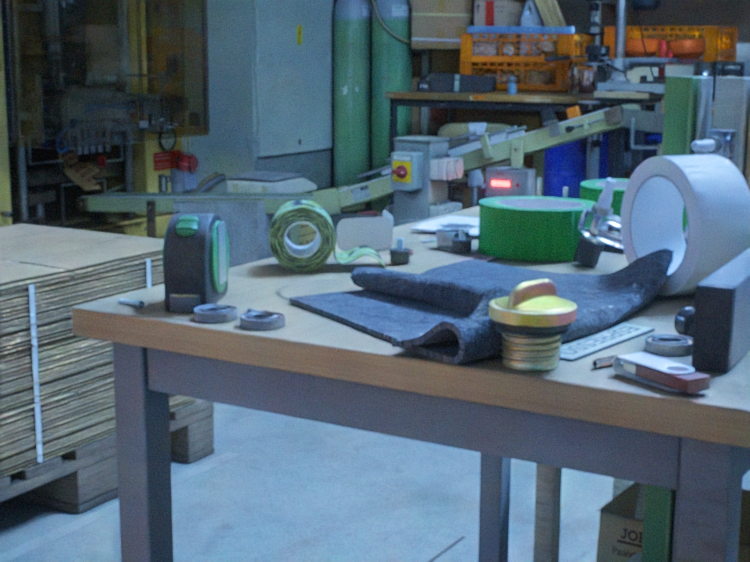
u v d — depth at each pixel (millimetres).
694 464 707
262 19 6625
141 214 5891
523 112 6940
